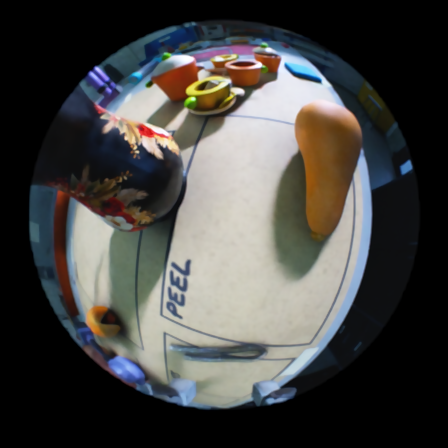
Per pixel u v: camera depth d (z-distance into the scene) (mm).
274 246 106
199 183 126
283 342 87
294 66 118
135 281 126
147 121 162
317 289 92
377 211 572
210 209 120
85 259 156
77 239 172
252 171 118
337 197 68
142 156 61
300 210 106
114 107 240
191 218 122
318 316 86
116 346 121
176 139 140
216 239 116
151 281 122
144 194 69
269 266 105
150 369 100
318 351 71
